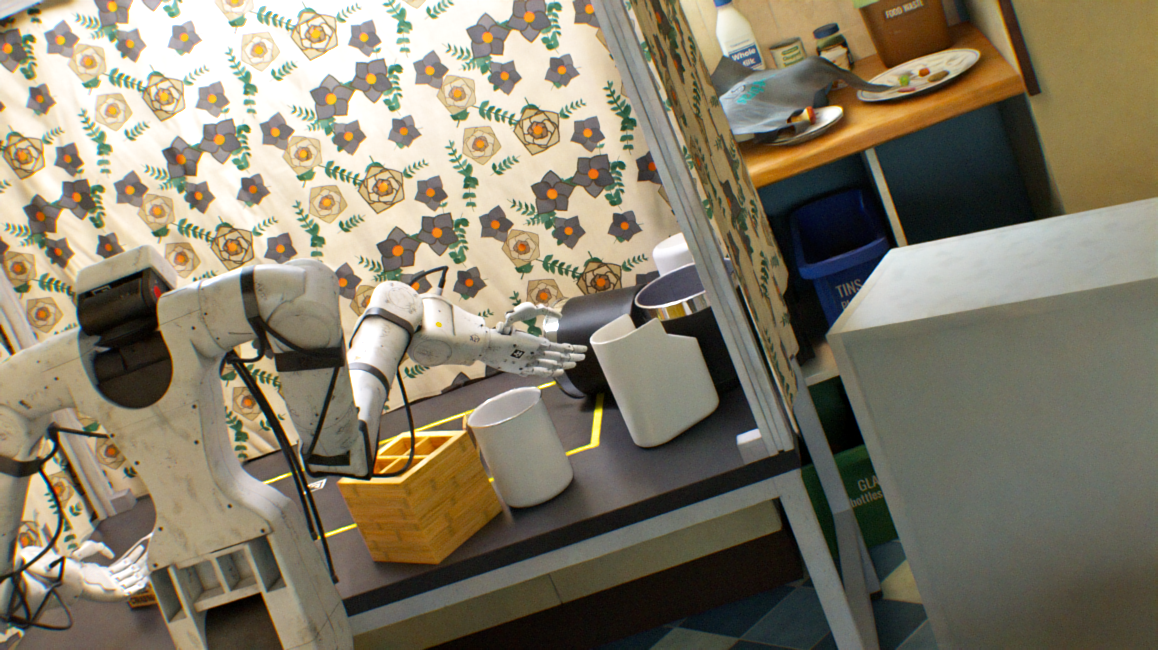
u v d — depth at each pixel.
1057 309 2.825
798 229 3.983
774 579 3.952
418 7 3.453
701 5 4.087
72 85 3.535
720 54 4.121
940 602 3.205
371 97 3.518
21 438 2.453
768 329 2.915
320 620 2.473
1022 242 3.082
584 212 3.567
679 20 3.287
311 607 2.459
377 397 2.652
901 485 3.132
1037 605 3.112
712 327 3.070
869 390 3.075
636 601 3.983
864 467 3.874
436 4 3.453
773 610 3.873
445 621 3.964
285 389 2.450
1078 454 2.943
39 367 2.425
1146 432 2.867
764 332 2.889
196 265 3.655
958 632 3.216
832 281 3.743
